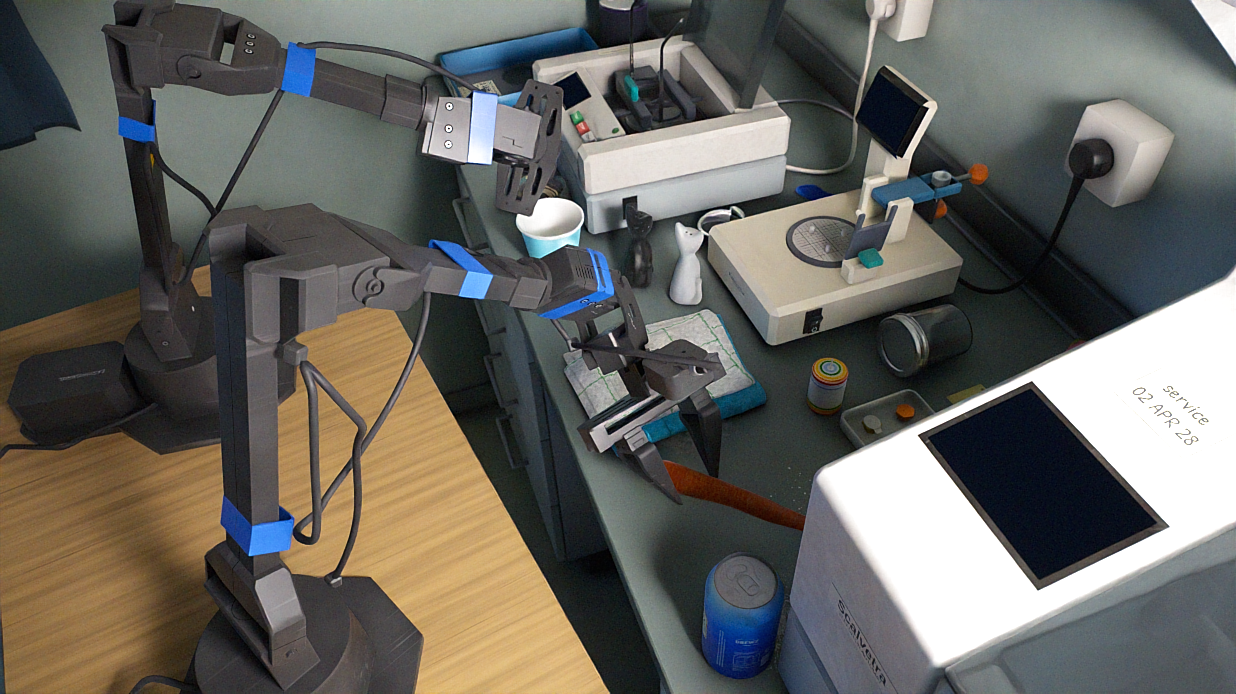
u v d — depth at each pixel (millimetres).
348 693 724
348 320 1116
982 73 1168
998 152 1178
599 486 948
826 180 1342
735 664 764
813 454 970
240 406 569
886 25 1264
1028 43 1076
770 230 1144
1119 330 591
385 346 1080
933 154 1288
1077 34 1002
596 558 1855
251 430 572
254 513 609
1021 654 512
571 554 1808
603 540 1814
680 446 983
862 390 1035
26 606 841
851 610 583
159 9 769
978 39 1159
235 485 613
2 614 835
